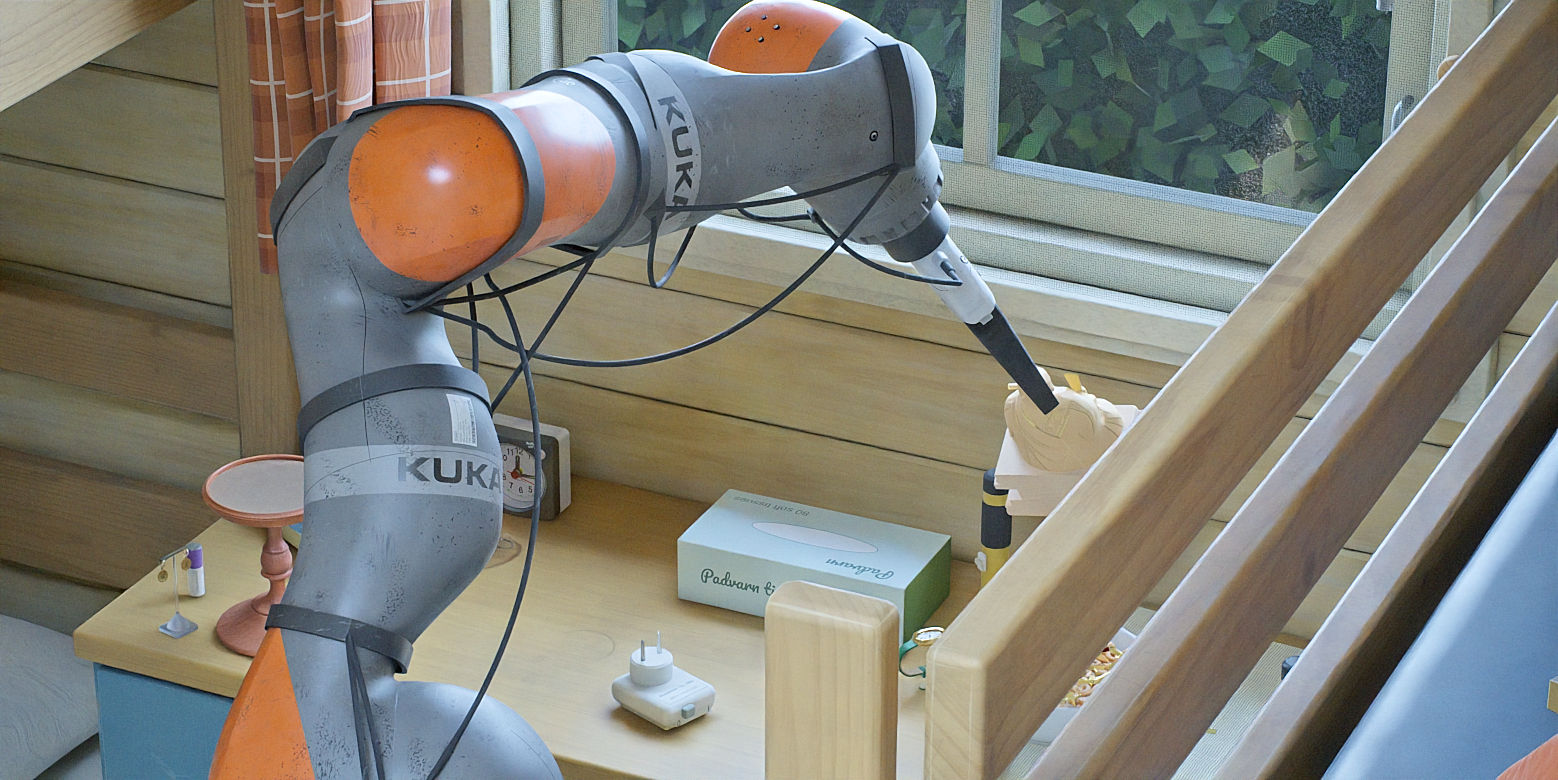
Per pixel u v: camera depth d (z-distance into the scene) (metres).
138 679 3.471
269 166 3.560
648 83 2.831
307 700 2.612
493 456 2.691
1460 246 2.334
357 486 2.646
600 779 3.284
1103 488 1.774
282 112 3.539
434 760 2.596
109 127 3.852
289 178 2.745
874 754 1.679
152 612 3.512
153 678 3.471
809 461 3.647
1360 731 2.110
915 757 3.296
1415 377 2.207
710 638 3.476
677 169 2.827
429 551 2.644
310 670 2.619
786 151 2.879
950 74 3.382
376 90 3.552
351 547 2.638
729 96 2.860
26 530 4.031
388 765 2.592
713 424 3.678
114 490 3.956
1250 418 1.921
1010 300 3.434
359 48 3.462
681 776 3.266
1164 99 3.303
